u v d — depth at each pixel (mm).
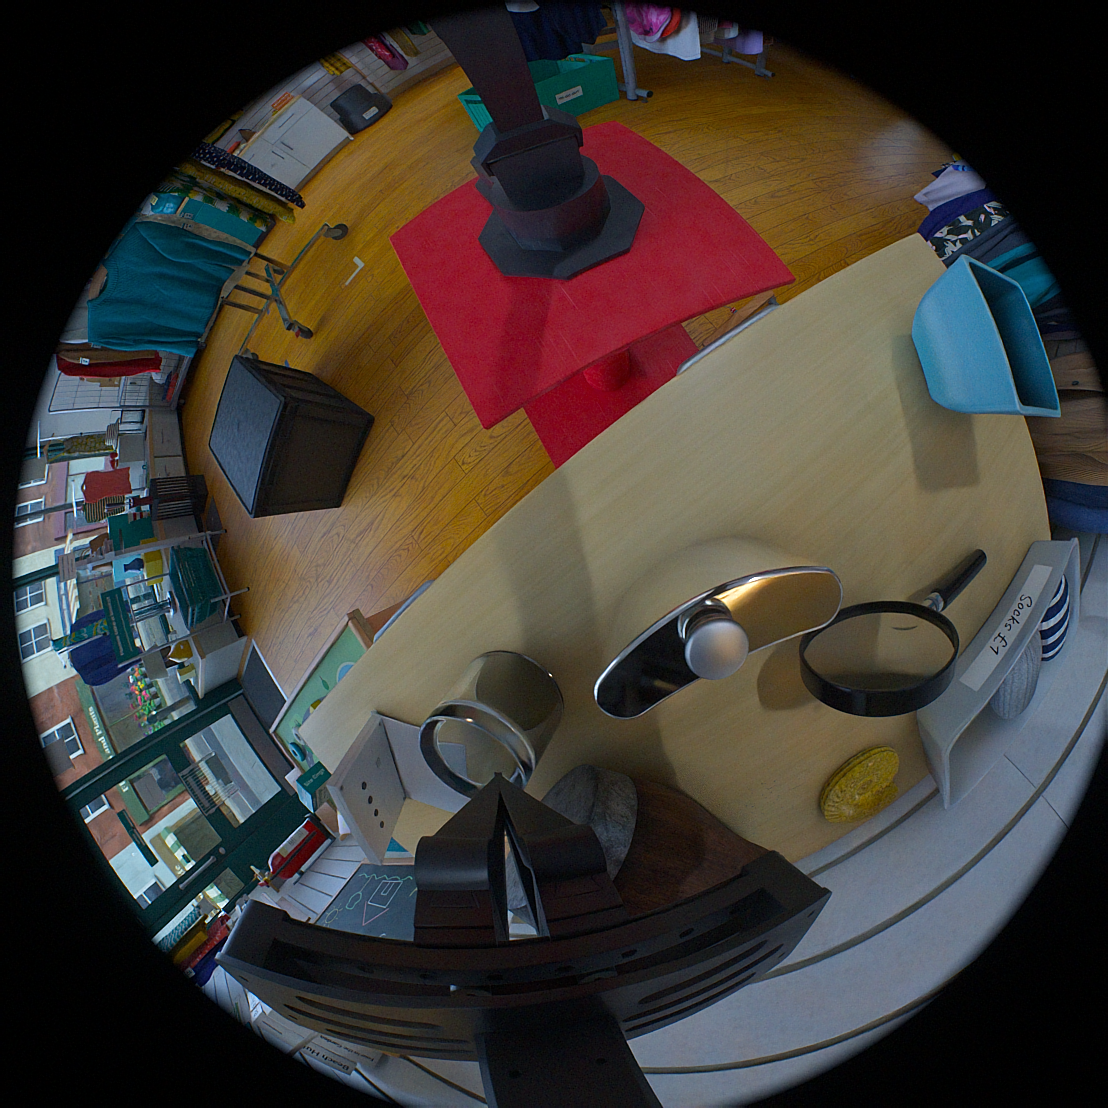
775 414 155
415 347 961
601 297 300
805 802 196
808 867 199
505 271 302
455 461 1014
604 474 181
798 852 208
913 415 130
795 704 184
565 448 929
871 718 173
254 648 1541
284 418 676
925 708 148
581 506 187
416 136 683
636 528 184
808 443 154
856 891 133
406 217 839
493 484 1004
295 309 1026
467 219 297
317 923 416
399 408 1016
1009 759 84
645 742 209
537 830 83
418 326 942
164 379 1106
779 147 458
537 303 314
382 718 250
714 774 205
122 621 652
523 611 207
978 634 134
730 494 170
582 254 283
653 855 123
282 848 845
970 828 80
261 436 676
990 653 111
